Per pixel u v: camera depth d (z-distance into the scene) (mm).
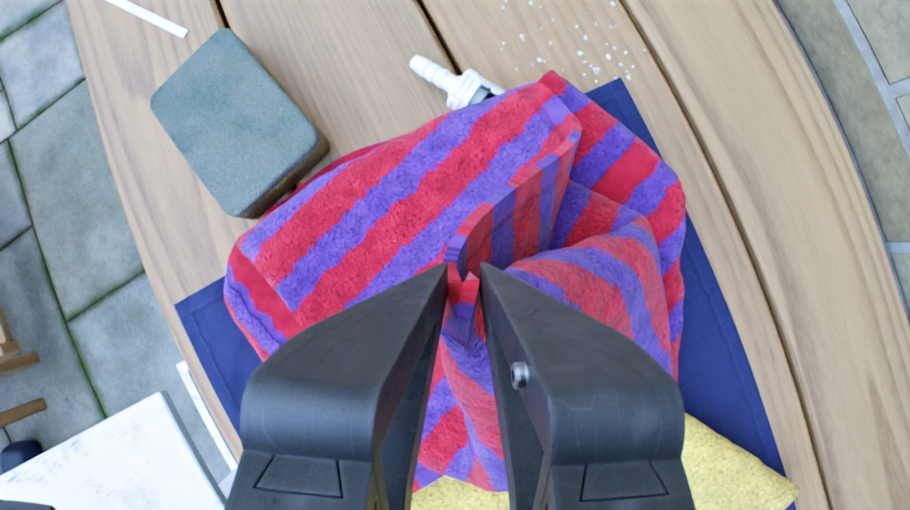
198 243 301
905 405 305
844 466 304
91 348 1194
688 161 303
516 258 207
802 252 304
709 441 280
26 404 1122
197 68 269
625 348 86
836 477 304
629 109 302
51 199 1193
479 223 173
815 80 305
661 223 278
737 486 280
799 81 304
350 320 98
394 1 302
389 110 302
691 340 302
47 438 1192
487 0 302
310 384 73
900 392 305
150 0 300
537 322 99
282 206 268
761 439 303
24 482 348
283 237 260
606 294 194
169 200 301
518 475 101
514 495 101
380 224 271
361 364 80
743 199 304
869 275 305
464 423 264
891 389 305
